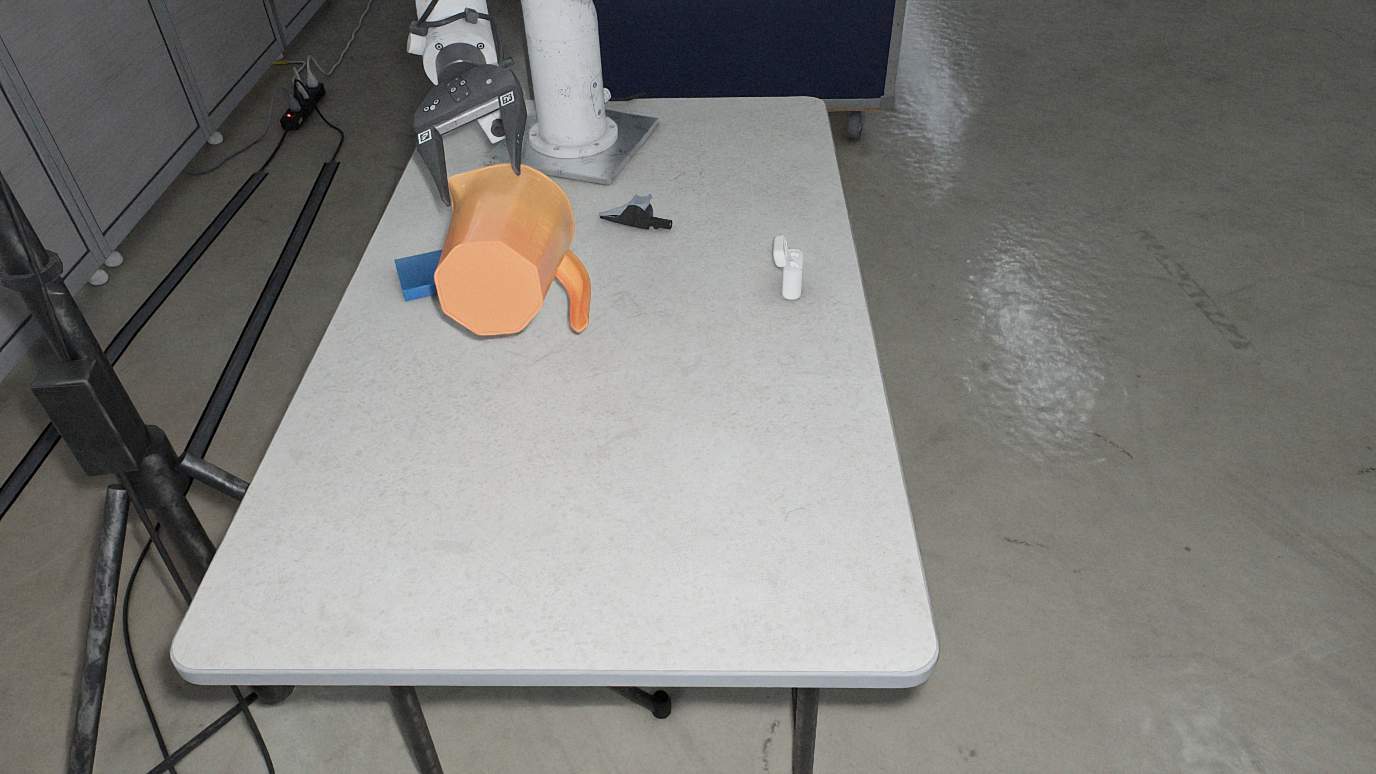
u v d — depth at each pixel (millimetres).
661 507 830
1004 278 2341
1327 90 3072
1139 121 2947
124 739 1478
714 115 1401
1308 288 2280
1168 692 1496
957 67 3283
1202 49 3340
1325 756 1414
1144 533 1734
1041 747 1432
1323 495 1793
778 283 1078
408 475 866
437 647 729
